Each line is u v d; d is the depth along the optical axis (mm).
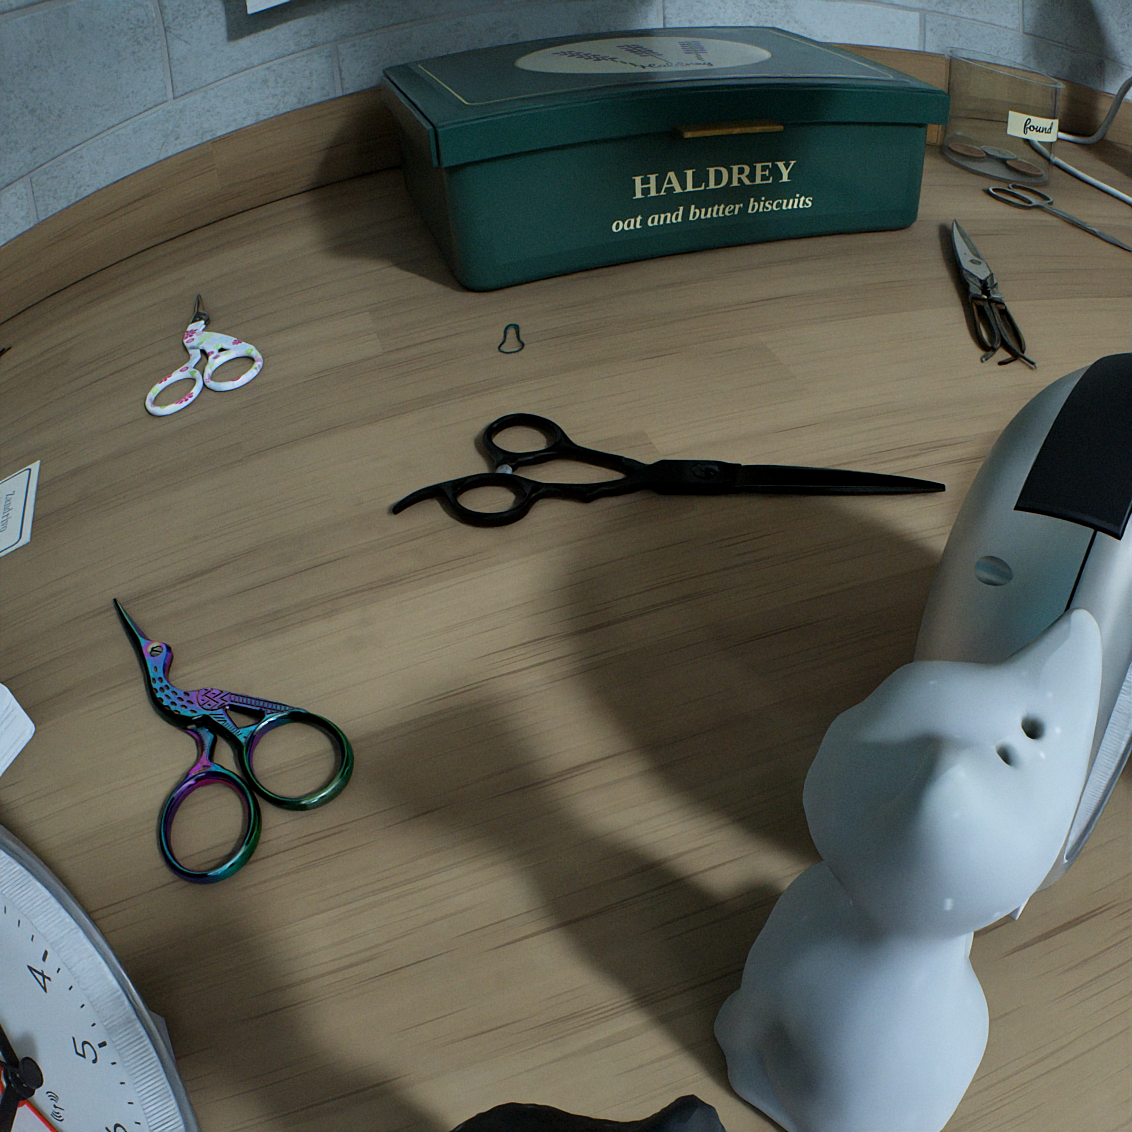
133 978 194
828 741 113
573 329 335
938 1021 136
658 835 213
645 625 248
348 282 371
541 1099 180
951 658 143
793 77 314
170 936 200
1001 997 189
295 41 367
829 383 311
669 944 198
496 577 259
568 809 217
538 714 232
